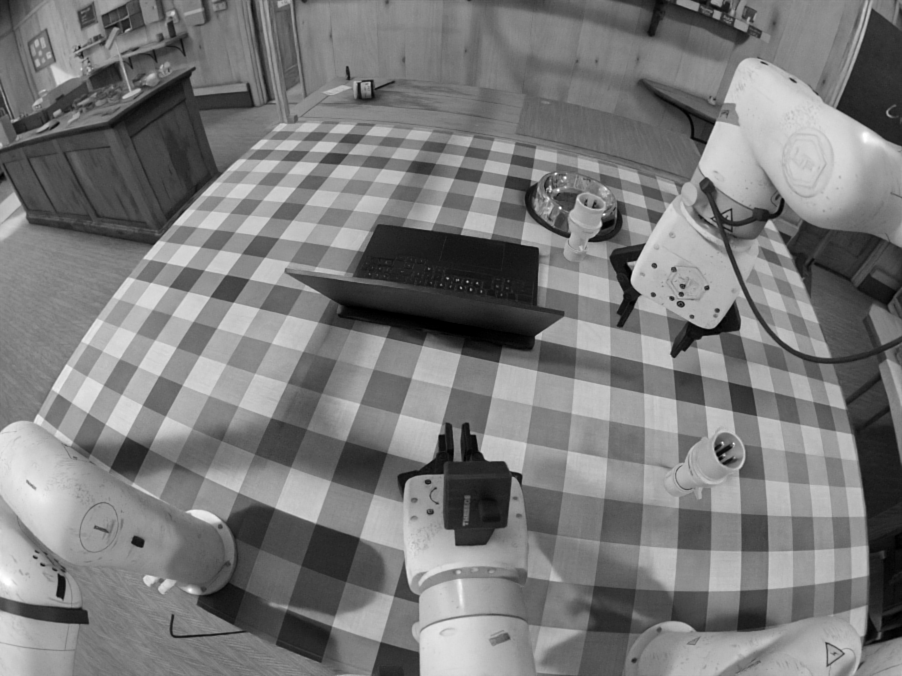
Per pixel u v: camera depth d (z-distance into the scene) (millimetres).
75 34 2583
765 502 504
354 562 463
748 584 426
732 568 445
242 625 393
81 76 2895
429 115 1397
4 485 187
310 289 738
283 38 3231
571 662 386
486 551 263
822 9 1006
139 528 280
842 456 540
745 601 410
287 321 691
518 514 299
